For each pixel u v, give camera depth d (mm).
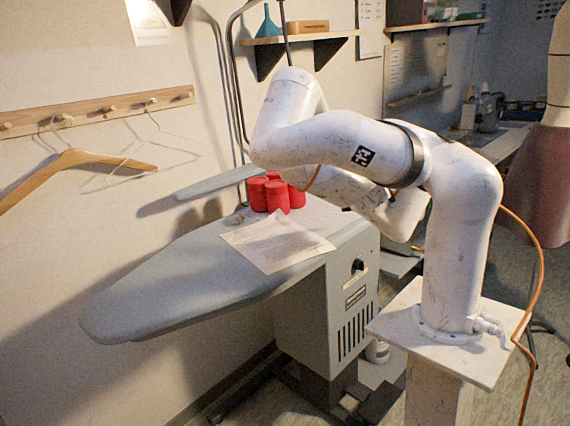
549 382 1679
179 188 1352
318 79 1738
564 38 1294
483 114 2365
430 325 691
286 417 1621
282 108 587
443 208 584
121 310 847
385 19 1998
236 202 1557
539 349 1848
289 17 1532
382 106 2165
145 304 859
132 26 1117
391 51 2082
